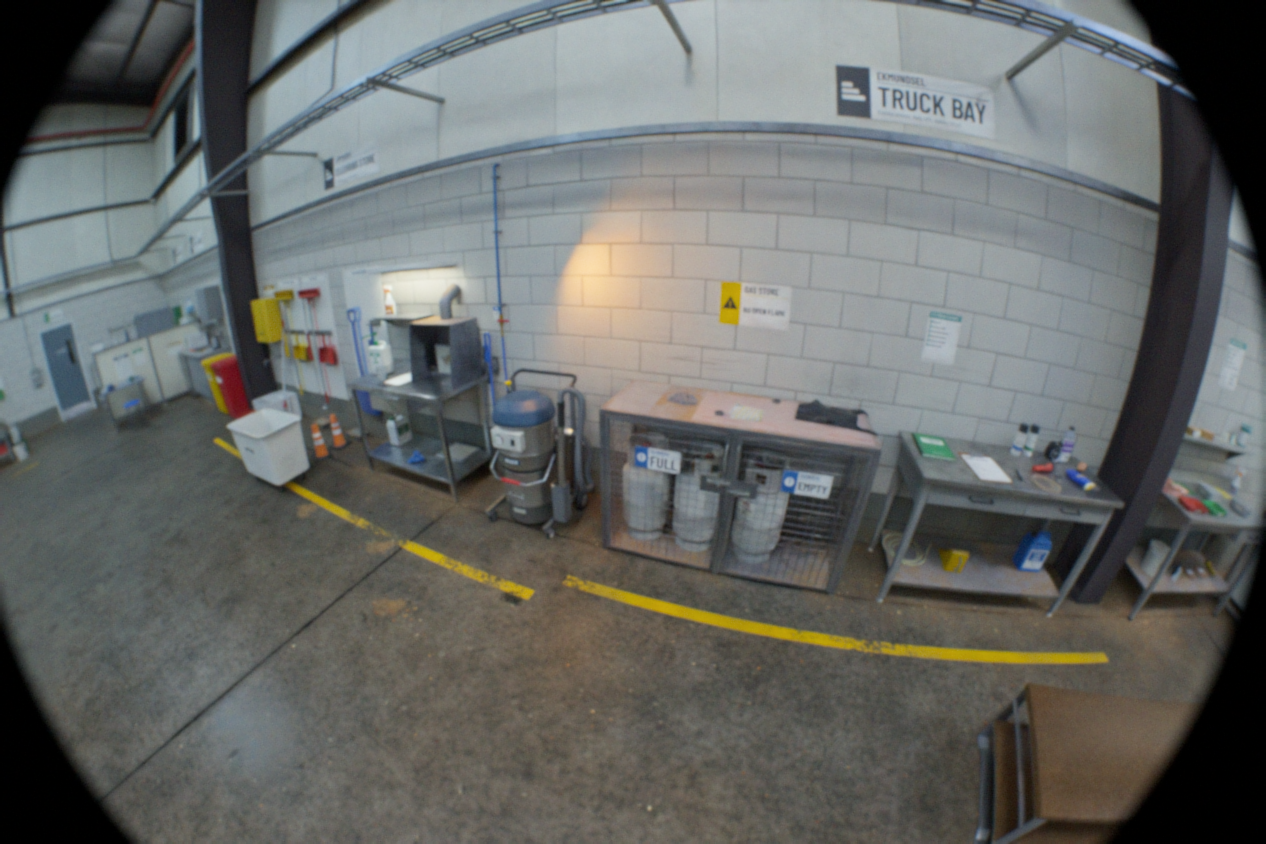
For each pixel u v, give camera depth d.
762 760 1.336
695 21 1.830
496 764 1.329
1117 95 0.962
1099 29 0.595
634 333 2.720
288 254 3.848
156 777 0.741
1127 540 1.427
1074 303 1.573
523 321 2.993
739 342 2.490
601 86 2.178
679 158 2.208
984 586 1.847
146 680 1.152
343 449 3.931
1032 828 0.558
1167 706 0.568
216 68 2.791
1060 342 1.685
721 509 2.270
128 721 0.893
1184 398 1.069
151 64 3.566
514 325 3.034
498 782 1.254
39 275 3.342
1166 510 1.508
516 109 2.411
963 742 1.178
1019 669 1.423
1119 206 1.230
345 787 1.092
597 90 2.196
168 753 0.877
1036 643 1.530
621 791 1.249
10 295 2.726
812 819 1.055
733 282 2.370
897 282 2.012
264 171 3.596
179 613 1.651
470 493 3.281
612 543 2.682
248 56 3.079
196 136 4.095
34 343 3.500
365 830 0.946
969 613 1.876
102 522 2.174
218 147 3.293
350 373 4.030
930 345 2.048
